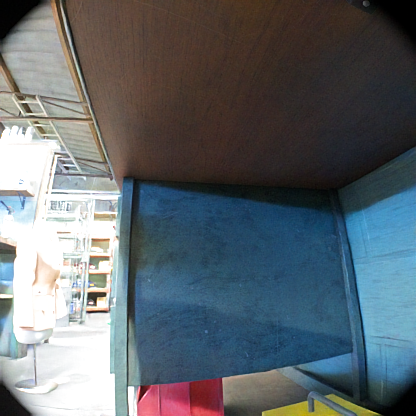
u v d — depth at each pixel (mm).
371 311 556
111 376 1377
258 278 553
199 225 561
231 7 205
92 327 3154
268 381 815
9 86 3198
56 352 1836
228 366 480
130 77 281
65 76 3224
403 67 261
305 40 239
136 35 228
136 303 480
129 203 526
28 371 1311
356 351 538
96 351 1945
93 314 4683
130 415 915
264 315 530
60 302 1393
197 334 487
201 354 476
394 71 270
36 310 1127
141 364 446
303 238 613
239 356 491
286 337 525
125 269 483
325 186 656
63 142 4009
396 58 250
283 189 645
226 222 578
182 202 569
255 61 267
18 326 1069
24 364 1433
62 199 3909
